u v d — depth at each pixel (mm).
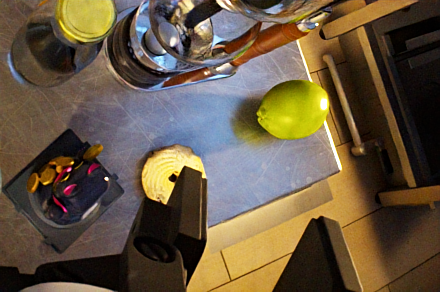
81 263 133
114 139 629
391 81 1733
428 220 1889
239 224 1602
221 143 681
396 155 1784
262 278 1600
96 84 634
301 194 1703
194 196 166
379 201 1802
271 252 1629
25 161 584
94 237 597
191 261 149
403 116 1724
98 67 639
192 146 665
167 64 634
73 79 624
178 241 146
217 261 1557
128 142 635
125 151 632
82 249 589
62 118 610
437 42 1835
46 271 124
